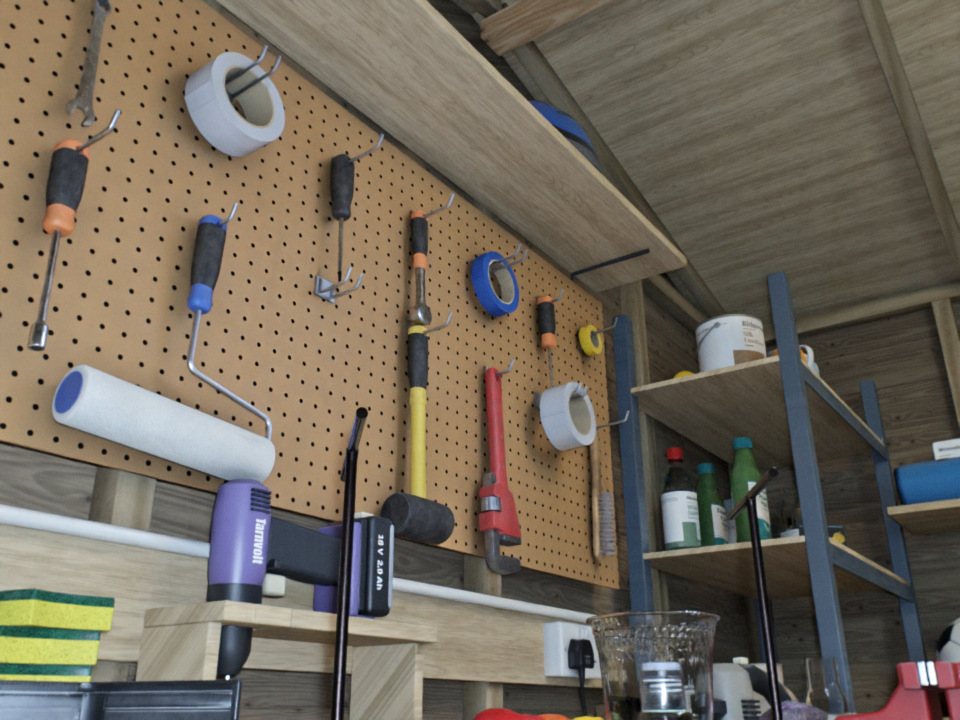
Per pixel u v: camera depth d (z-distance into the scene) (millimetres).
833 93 1953
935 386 2379
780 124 2044
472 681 1347
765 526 1809
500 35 1798
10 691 525
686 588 2145
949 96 1923
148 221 978
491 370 1457
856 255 2383
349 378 1196
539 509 1528
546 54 1961
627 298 2200
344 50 1269
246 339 1058
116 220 944
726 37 1868
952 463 2007
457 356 1426
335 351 1185
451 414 1375
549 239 1769
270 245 1129
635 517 1825
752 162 2151
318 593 1020
